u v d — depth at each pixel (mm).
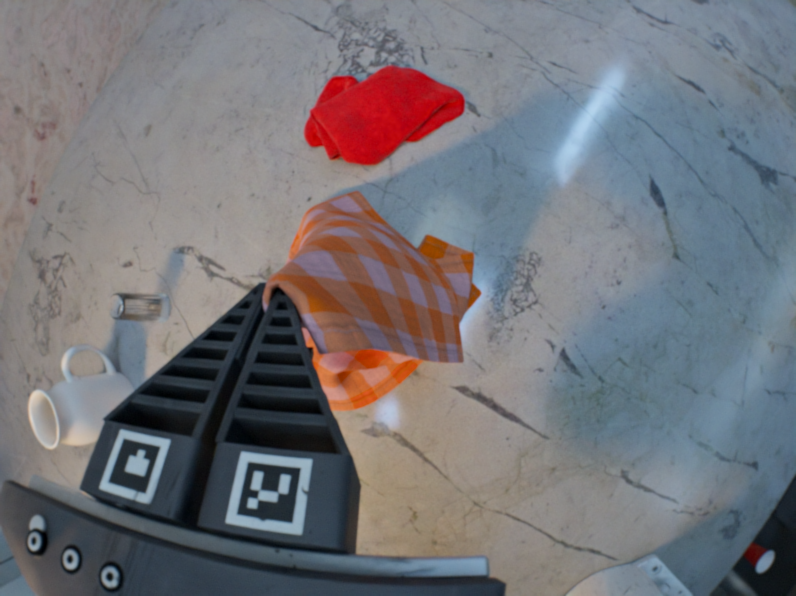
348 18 398
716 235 340
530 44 371
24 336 449
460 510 364
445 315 297
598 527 345
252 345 112
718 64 340
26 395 446
